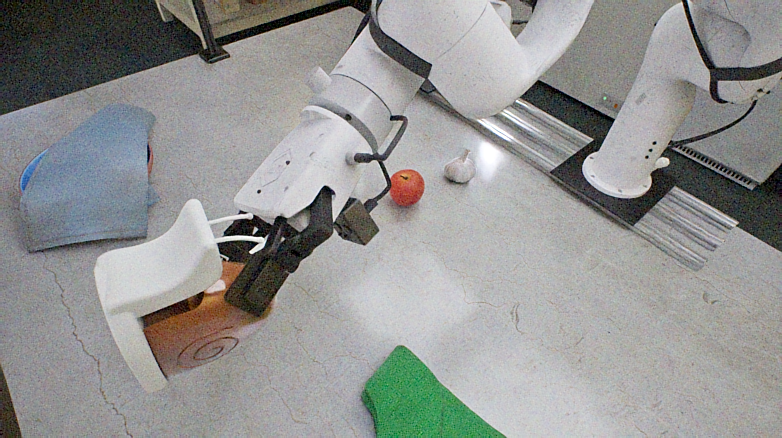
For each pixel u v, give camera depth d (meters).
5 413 0.876
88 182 0.688
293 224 0.333
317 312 0.629
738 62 0.529
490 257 0.706
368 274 0.676
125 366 0.567
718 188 2.133
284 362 0.578
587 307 0.650
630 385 0.574
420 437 0.496
